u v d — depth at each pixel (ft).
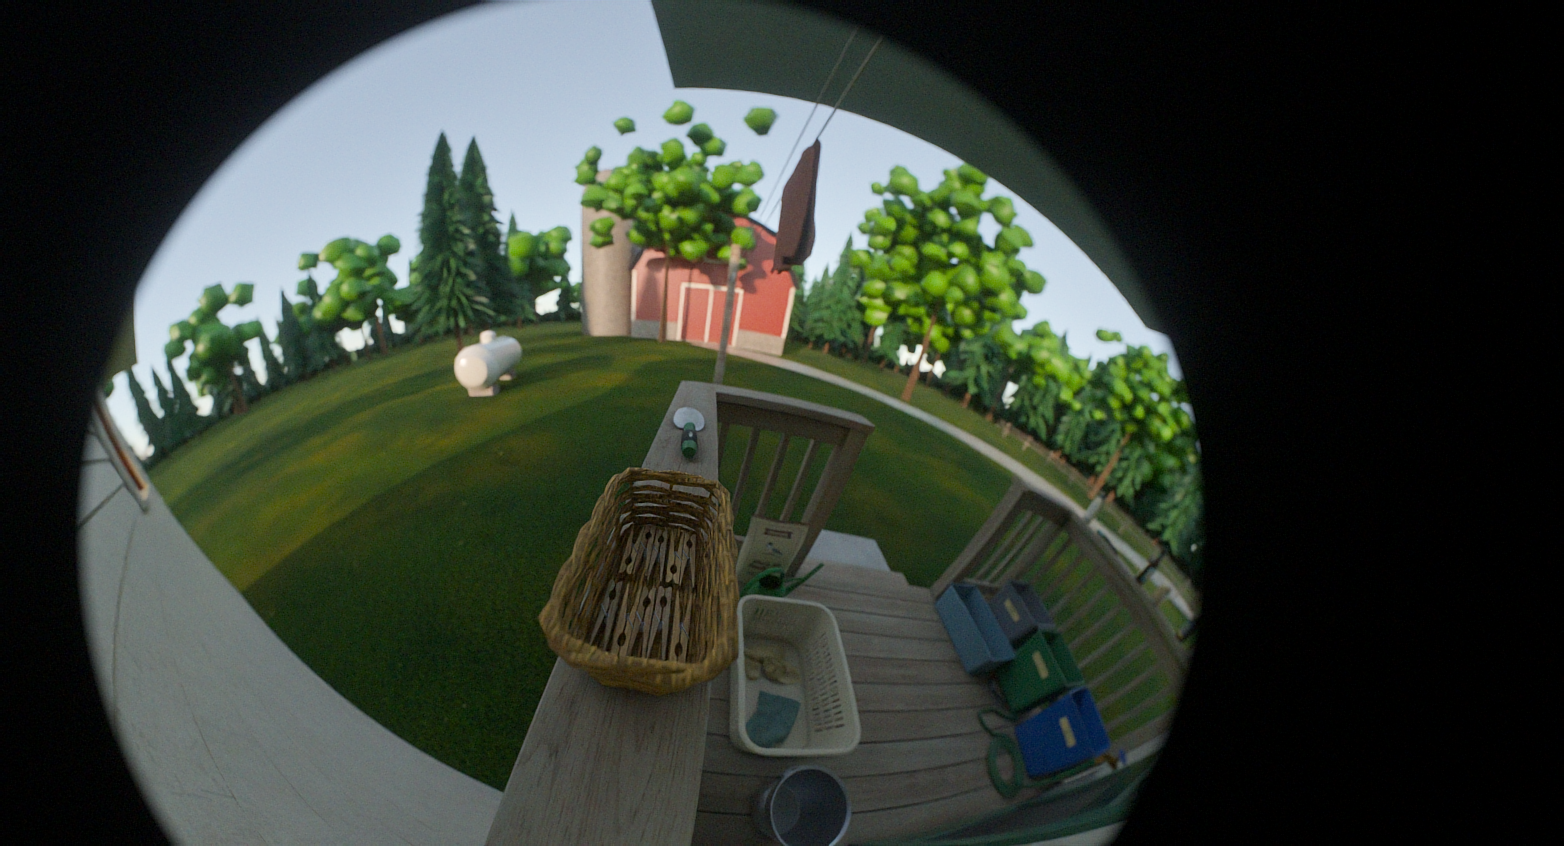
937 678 3.374
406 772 1.691
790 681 3.605
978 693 2.998
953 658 3.598
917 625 4.212
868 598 4.736
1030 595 3.148
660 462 1.740
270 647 2.403
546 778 0.557
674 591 0.978
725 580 0.719
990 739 2.353
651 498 1.167
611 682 0.685
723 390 3.353
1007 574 3.932
